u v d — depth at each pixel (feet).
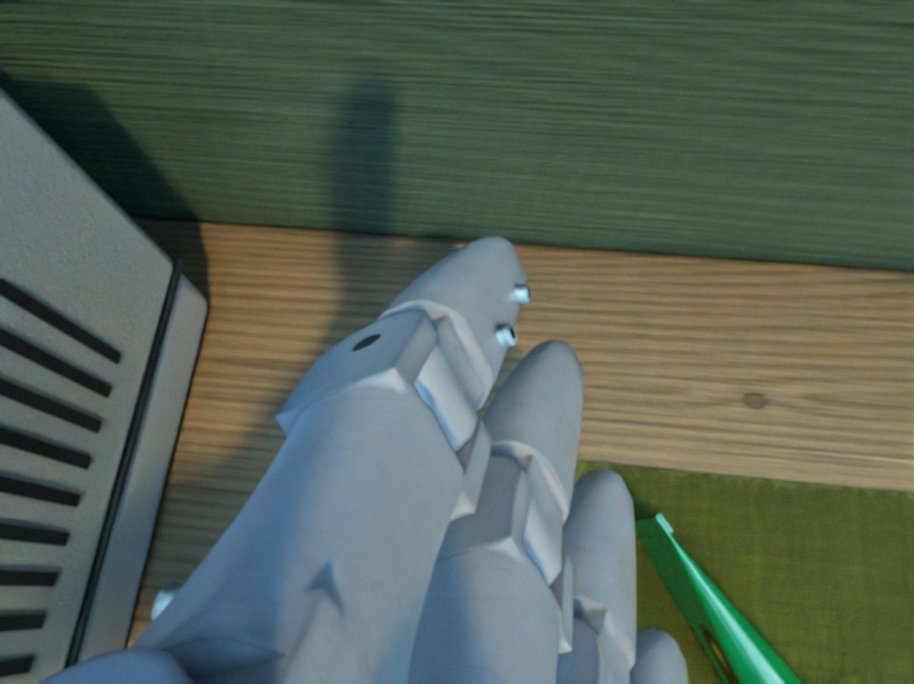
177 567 0.668
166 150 0.675
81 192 0.521
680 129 0.563
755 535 0.643
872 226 0.666
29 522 0.494
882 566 0.628
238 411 0.717
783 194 0.632
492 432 0.269
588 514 0.311
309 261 0.772
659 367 0.707
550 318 0.732
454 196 0.697
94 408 0.558
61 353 0.513
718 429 0.682
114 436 0.589
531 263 0.755
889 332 0.706
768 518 0.648
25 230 0.467
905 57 0.468
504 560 0.201
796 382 0.694
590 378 0.707
